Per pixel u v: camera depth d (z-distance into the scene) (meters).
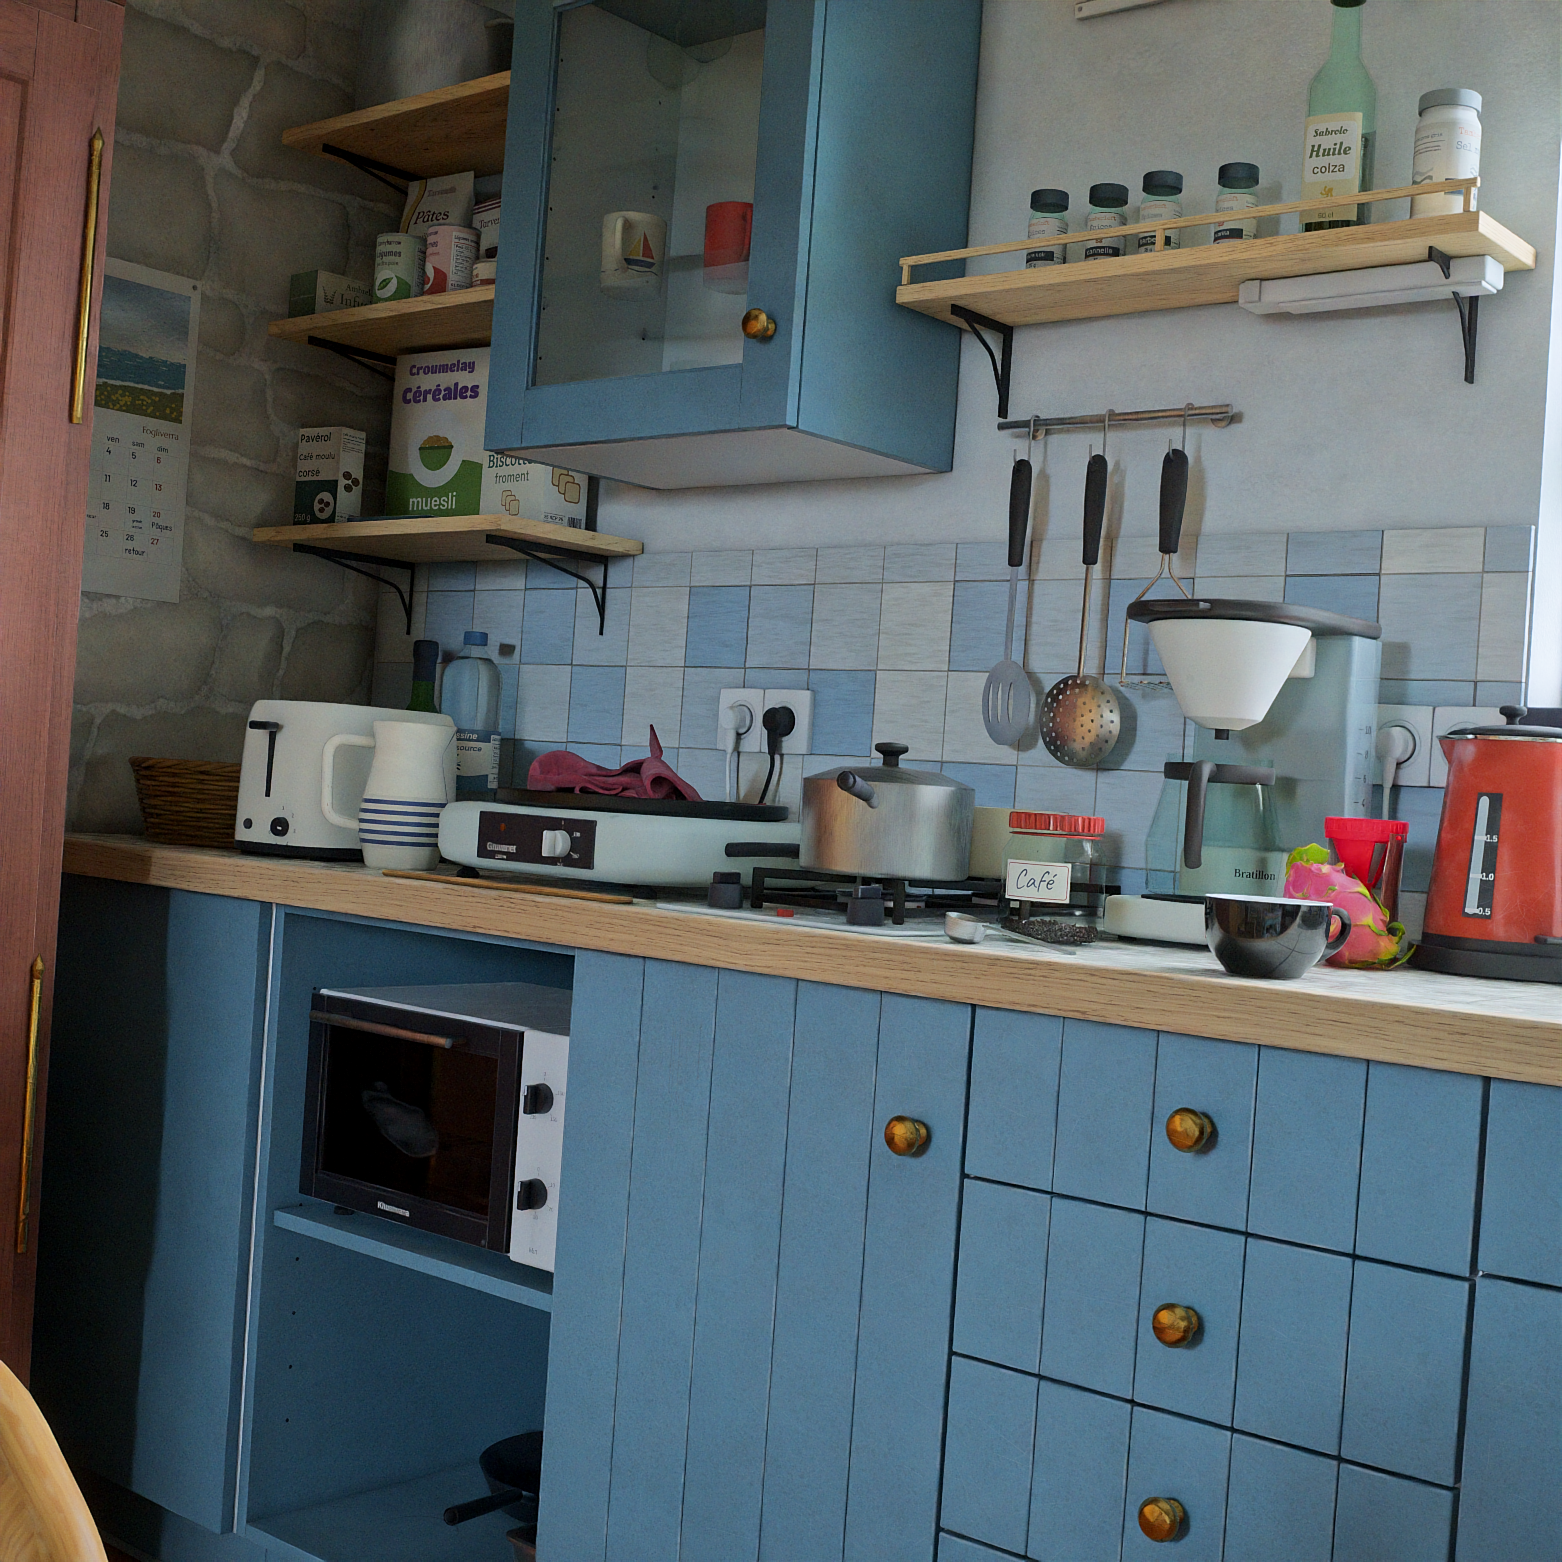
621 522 2.817
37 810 2.206
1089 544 2.251
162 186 2.824
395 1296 2.502
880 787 1.911
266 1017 2.361
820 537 2.587
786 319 2.226
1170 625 1.902
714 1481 1.862
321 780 2.355
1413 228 1.934
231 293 2.920
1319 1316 1.492
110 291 2.770
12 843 2.185
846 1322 1.772
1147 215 2.177
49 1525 0.474
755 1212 1.845
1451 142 1.949
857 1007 1.780
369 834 2.346
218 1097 2.381
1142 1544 1.576
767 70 2.260
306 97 3.000
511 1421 2.663
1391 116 2.115
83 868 2.514
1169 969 1.607
